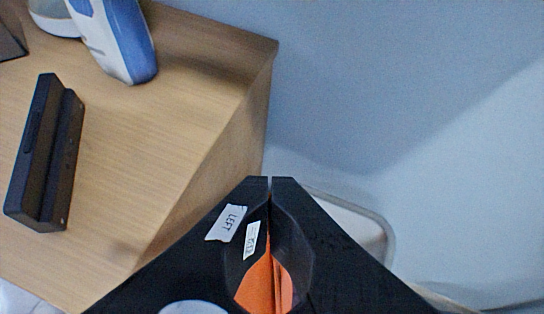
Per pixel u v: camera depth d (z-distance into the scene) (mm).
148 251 298
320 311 75
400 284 83
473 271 825
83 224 297
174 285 81
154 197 316
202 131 360
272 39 448
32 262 277
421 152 546
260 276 178
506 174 509
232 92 393
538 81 372
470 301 997
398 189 661
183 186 324
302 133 636
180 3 489
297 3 413
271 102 596
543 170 474
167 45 428
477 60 381
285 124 634
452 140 497
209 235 99
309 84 521
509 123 432
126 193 316
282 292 227
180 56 419
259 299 195
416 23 374
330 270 87
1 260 277
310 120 594
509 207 570
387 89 468
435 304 1108
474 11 339
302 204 118
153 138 351
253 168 673
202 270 86
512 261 712
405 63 422
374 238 712
